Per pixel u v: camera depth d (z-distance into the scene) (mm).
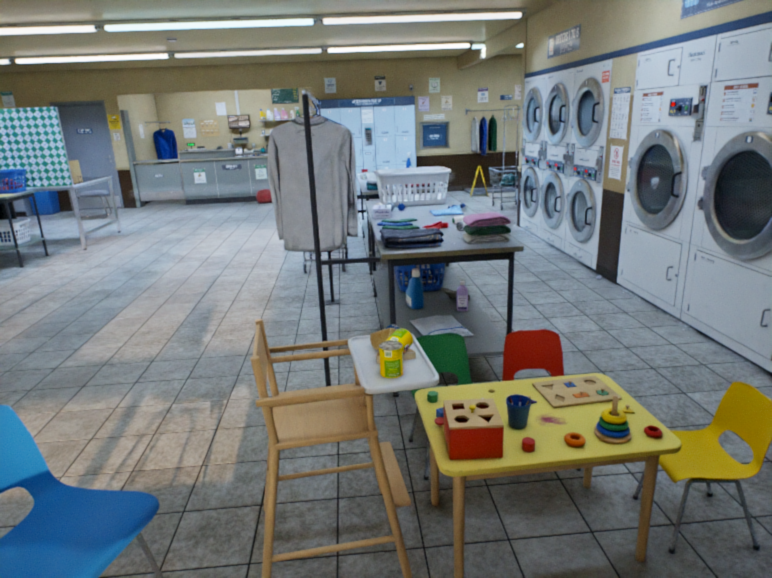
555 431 1857
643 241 4509
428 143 11413
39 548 1559
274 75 10785
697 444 2101
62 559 1498
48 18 5713
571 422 1906
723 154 3440
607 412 1804
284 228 3138
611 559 1956
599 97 5046
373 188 5450
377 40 8325
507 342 2594
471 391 2150
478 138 10935
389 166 10997
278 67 10748
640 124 4450
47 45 7457
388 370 1755
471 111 10988
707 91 3617
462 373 2631
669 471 1950
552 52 6191
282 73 10786
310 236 3177
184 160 11117
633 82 4523
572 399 2036
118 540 1568
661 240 4249
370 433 1771
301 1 5426
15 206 10638
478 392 2140
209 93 12909
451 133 11385
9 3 4991
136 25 5994
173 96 12867
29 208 10807
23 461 1717
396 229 3456
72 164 7458
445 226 3450
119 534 1585
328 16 6107
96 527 1613
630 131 4618
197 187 11342
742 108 3312
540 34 6524
